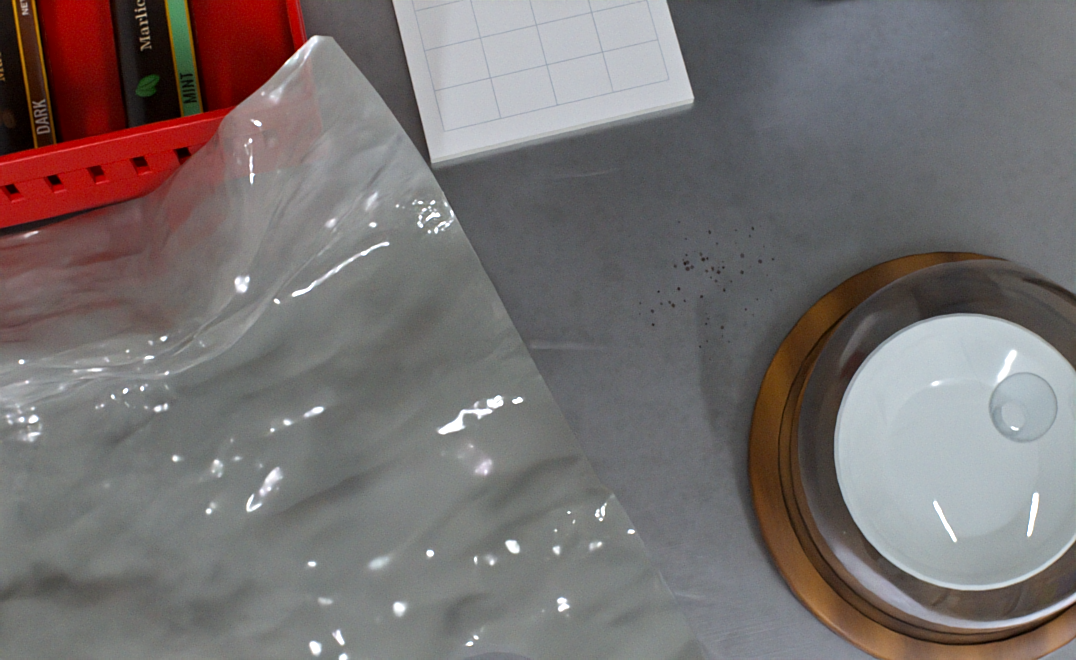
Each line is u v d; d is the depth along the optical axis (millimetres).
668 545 860
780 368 865
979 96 905
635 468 867
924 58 909
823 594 843
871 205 893
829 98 904
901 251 889
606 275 886
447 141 892
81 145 809
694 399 874
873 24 912
